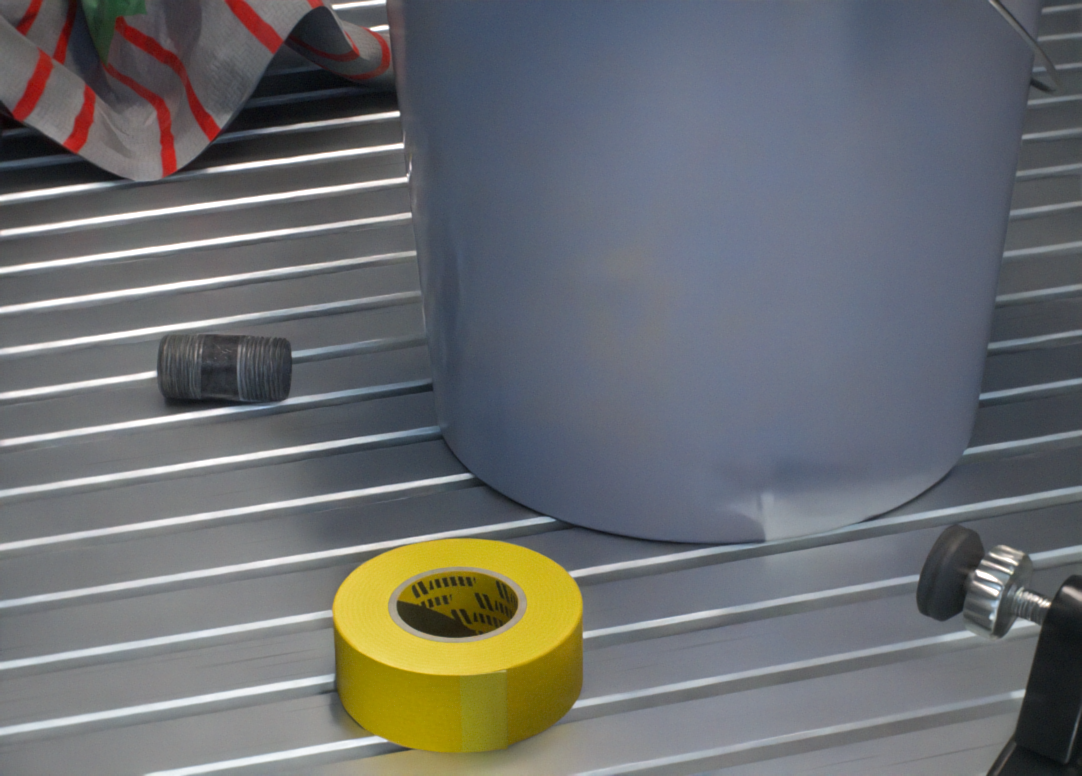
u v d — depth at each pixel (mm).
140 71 1339
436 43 947
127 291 1190
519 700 889
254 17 1273
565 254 950
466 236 981
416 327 1156
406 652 890
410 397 1103
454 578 934
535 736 901
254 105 1377
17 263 1215
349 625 904
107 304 1178
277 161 1310
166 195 1276
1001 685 922
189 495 1038
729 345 954
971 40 925
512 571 932
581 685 922
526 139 934
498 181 953
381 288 1189
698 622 964
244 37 1274
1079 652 643
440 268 1009
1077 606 644
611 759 889
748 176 917
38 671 944
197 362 1086
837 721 906
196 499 1035
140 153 1313
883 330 968
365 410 1094
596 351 967
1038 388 1107
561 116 921
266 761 892
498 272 975
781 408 971
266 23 1270
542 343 977
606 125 915
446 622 942
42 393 1113
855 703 915
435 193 990
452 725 888
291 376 1108
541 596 918
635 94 905
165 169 1292
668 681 928
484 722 888
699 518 995
